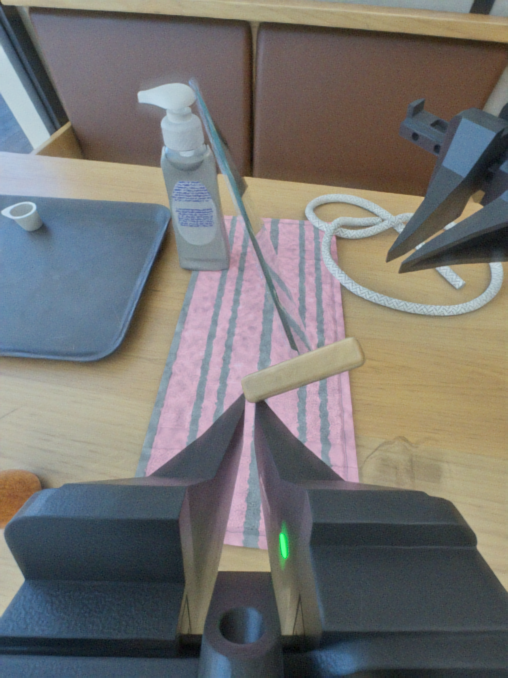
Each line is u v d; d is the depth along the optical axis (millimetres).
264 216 424
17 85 818
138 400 270
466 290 354
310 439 251
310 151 764
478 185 172
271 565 83
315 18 556
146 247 377
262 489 96
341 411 265
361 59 608
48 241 379
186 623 51
